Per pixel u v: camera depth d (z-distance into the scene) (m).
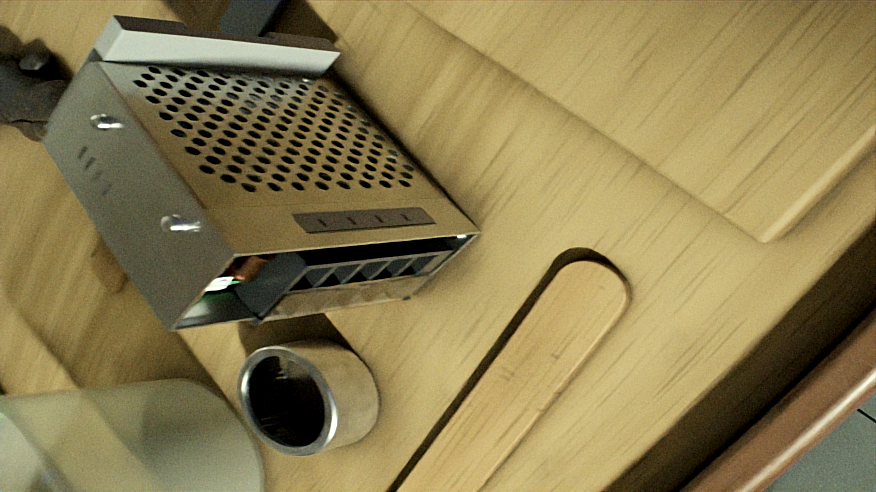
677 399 0.258
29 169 0.467
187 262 0.231
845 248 0.225
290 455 0.328
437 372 0.310
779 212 0.223
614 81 0.247
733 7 0.224
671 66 0.236
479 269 0.296
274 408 0.348
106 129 0.248
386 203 0.276
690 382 0.255
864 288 0.223
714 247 0.247
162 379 0.410
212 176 0.240
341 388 0.315
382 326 0.323
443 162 0.300
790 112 0.218
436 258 0.292
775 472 0.227
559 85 0.257
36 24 0.453
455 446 0.304
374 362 0.328
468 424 0.299
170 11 0.381
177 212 0.232
